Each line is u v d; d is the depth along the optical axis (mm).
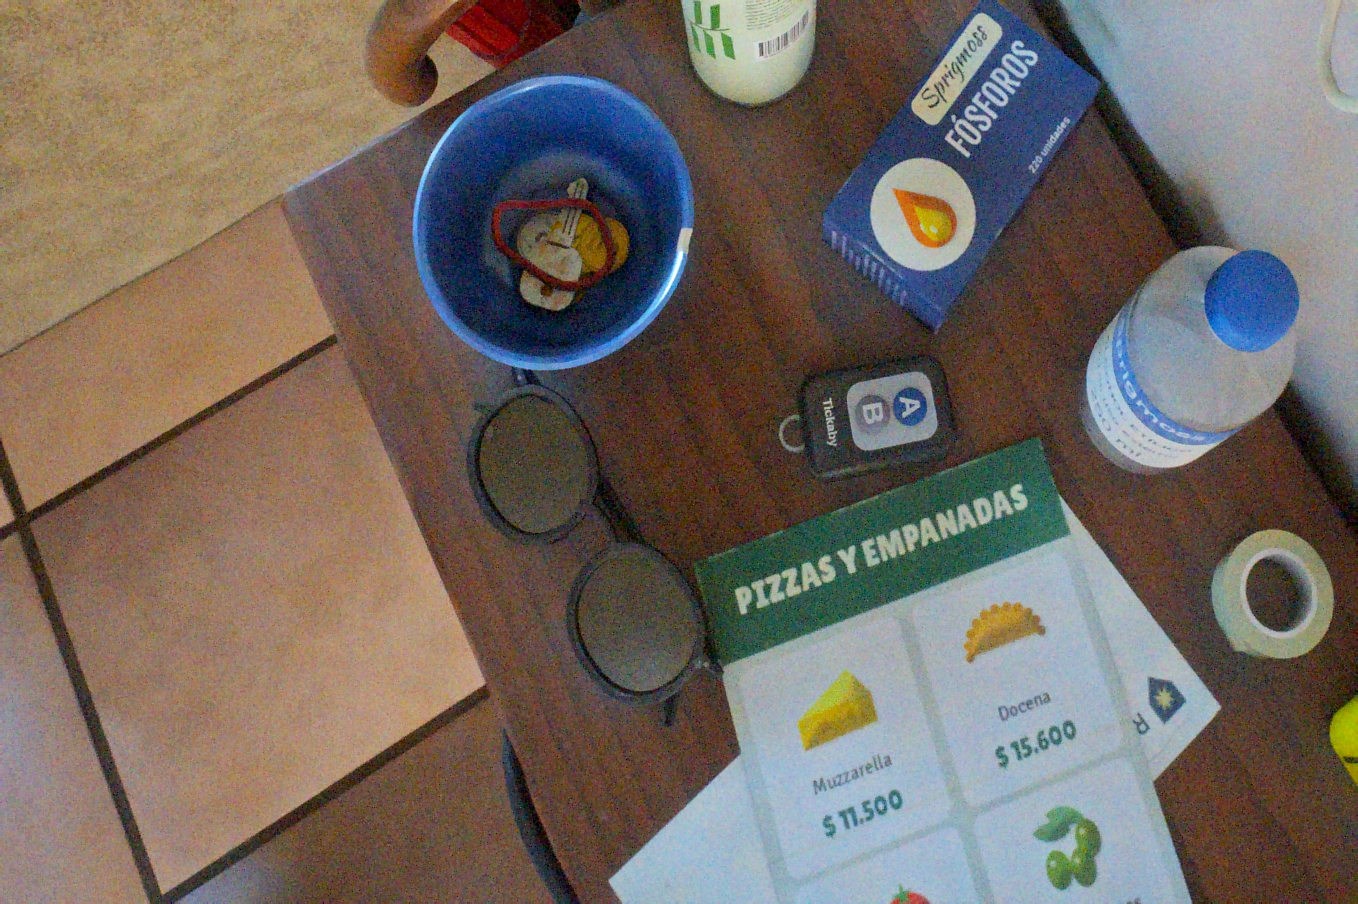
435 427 594
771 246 624
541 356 558
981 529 590
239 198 1277
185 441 1368
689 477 592
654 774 558
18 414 1368
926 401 591
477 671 1318
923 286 584
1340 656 583
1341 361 573
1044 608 581
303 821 1274
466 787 1289
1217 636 583
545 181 616
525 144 607
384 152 628
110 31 990
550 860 634
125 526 1342
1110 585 586
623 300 600
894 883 548
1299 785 568
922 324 613
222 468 1362
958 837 554
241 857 1265
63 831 1263
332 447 1373
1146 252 631
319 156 1296
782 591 579
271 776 1284
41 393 1375
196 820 1270
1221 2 534
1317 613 571
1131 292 625
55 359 1385
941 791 559
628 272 607
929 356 598
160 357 1391
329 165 629
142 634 1314
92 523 1342
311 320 1408
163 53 1042
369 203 621
